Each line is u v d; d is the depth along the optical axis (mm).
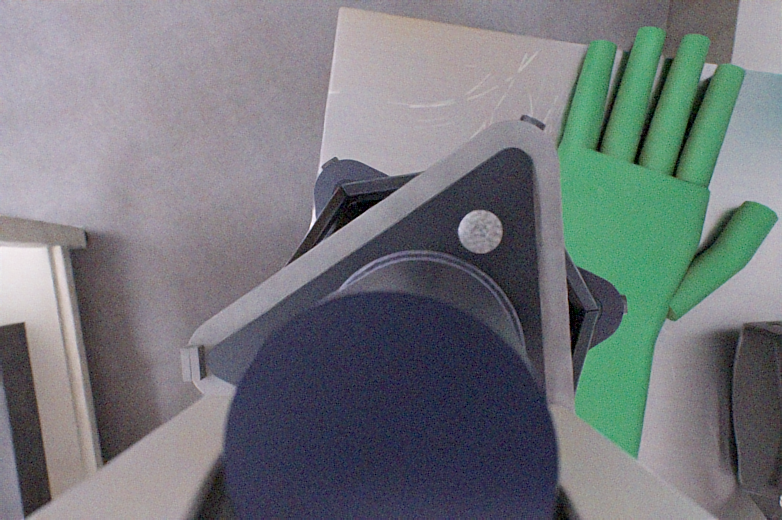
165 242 1275
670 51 1312
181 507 65
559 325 119
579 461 78
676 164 414
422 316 65
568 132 394
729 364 415
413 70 403
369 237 122
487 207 118
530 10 1329
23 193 1258
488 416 65
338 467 67
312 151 1296
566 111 410
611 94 412
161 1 1278
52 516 63
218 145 1284
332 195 163
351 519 67
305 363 67
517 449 65
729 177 416
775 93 419
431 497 66
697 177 394
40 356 1113
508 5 1326
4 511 1010
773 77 419
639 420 392
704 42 397
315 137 1297
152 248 1273
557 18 1332
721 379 415
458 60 405
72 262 1263
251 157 1288
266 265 1288
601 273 387
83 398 1129
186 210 1278
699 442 414
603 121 411
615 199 387
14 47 1259
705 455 414
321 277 122
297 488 67
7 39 1258
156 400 1271
